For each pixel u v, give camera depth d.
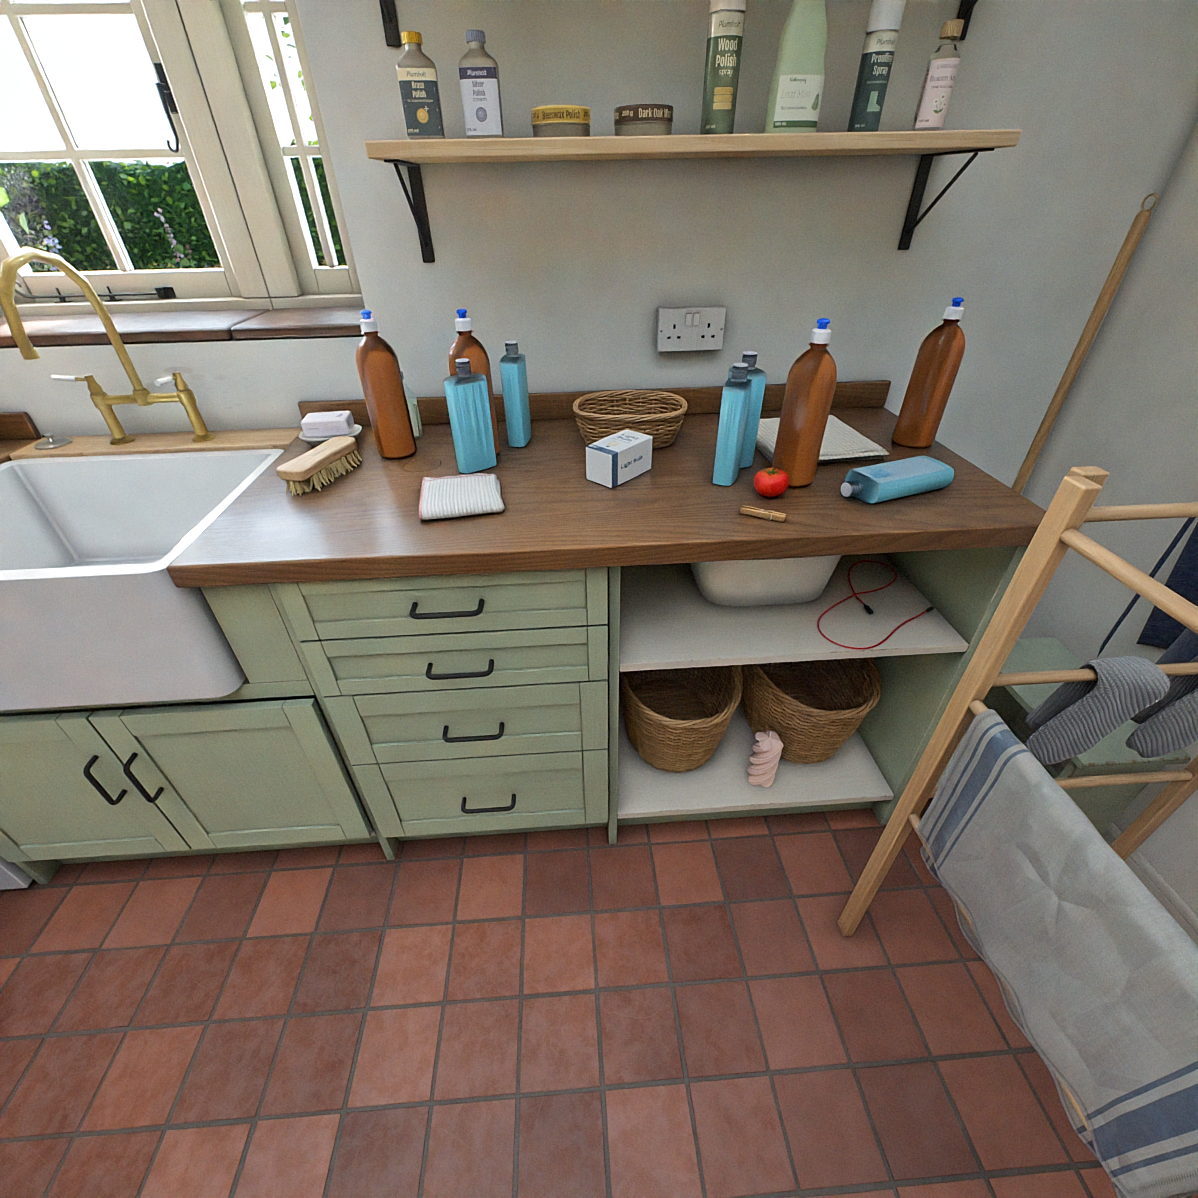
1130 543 1.294
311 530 0.932
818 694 1.662
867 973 1.208
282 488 1.069
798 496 1.003
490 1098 1.053
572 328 1.266
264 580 0.872
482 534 0.911
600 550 0.880
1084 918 0.647
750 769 1.426
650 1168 0.973
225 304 1.413
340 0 0.946
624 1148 0.994
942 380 1.090
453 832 1.345
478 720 1.132
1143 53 1.052
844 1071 1.075
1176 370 1.179
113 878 1.406
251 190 1.285
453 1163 0.982
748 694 1.512
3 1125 1.033
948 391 1.107
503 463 1.149
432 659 1.030
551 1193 0.951
